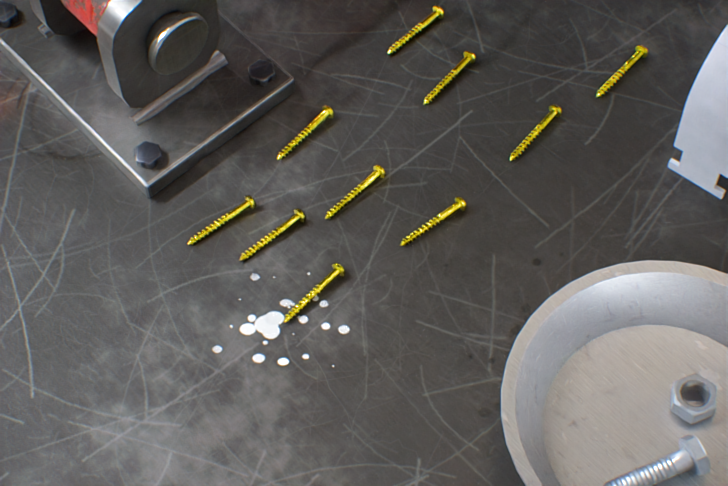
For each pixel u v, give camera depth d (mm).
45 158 812
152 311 766
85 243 786
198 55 812
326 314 764
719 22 852
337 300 768
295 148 814
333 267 773
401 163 808
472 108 825
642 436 715
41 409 740
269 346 756
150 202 798
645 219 789
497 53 843
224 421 736
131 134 805
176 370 750
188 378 748
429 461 725
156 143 802
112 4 749
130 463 726
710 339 738
